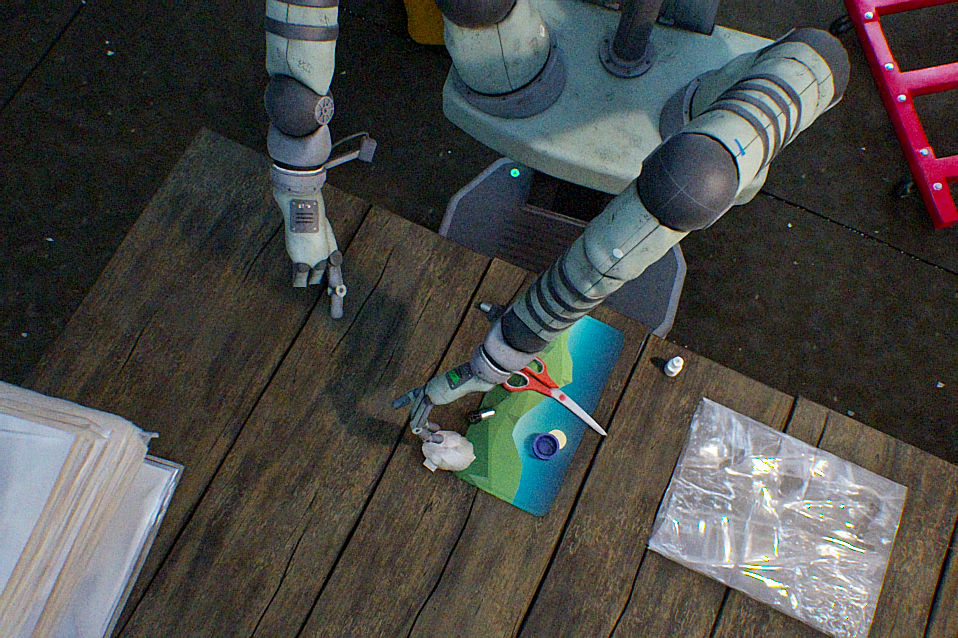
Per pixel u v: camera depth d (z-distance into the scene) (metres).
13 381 2.305
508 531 1.444
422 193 2.532
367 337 1.534
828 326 2.468
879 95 2.709
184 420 1.474
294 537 1.424
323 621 1.387
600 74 1.448
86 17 2.650
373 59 2.661
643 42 1.397
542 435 1.471
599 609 1.414
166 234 1.575
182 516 1.425
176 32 2.652
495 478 1.466
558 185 2.093
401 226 1.604
